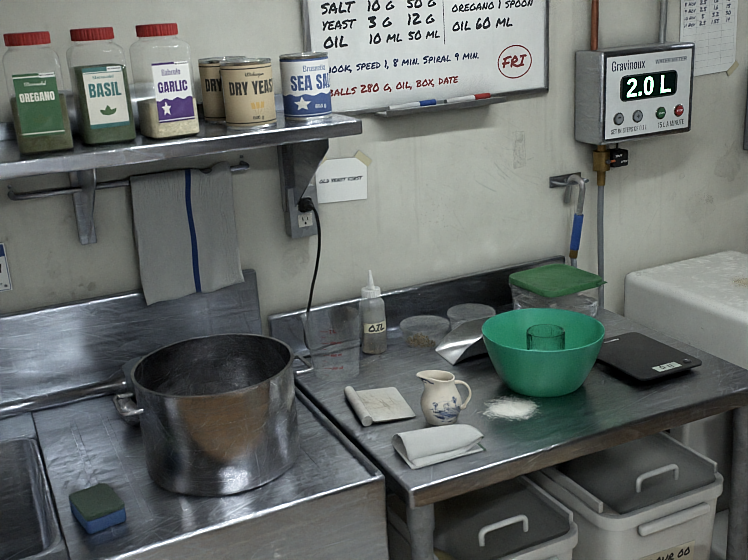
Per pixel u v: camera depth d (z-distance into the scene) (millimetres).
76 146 1632
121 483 1611
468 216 2297
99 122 1605
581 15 2290
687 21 2436
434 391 1731
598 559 1883
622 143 2450
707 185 2621
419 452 1624
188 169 1904
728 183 2655
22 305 1881
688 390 1834
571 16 2278
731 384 1850
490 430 1718
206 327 2035
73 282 1914
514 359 1799
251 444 1536
